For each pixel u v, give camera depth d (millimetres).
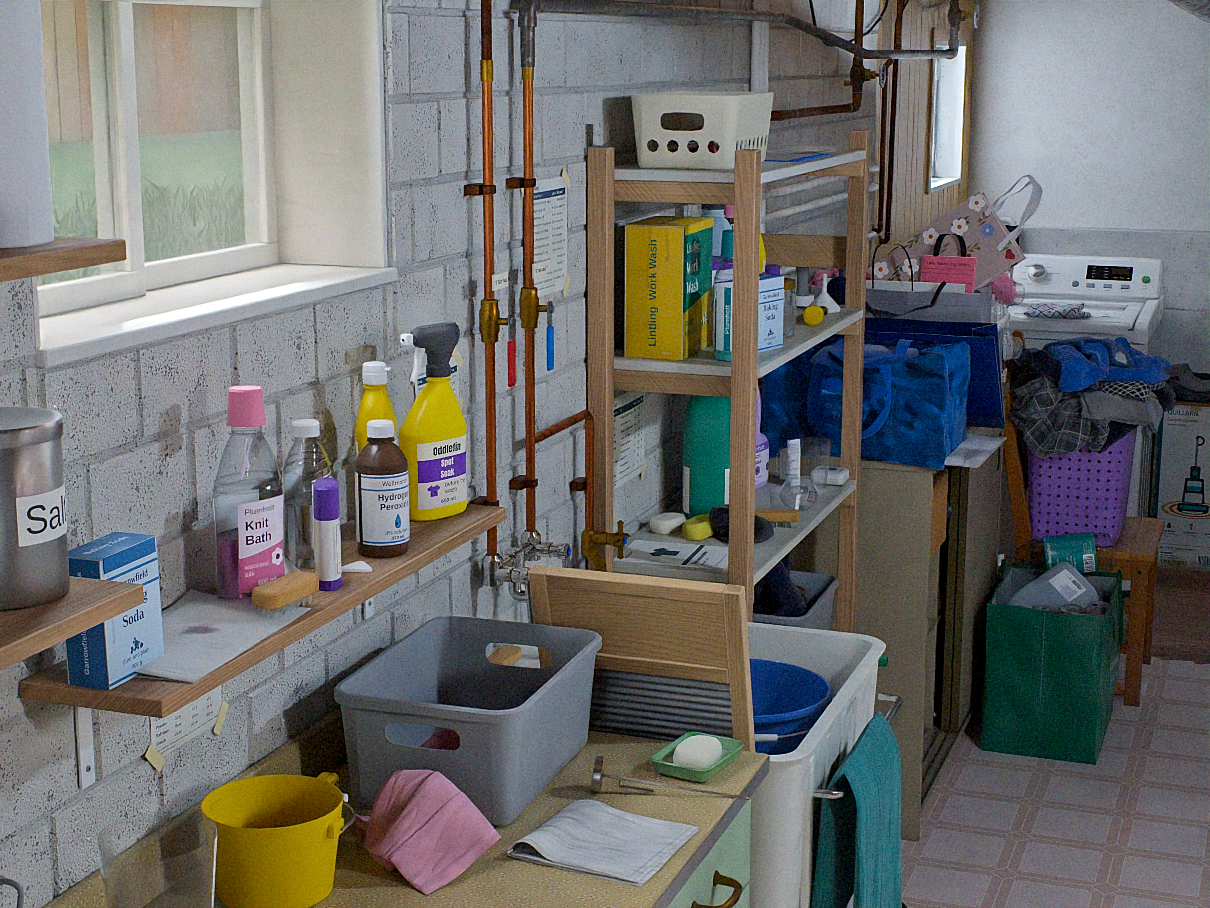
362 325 2569
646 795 2450
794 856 2699
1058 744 4953
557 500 3312
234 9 9240
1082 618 4870
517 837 2319
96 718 2051
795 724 2971
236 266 2581
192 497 2205
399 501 2367
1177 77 6857
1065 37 6964
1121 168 6985
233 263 2574
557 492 3309
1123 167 6982
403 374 2698
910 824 4450
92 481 2012
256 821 2222
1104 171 7008
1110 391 5250
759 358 3422
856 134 4017
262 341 2319
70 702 1894
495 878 2204
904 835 4460
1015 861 4345
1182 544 6779
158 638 1956
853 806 2906
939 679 5291
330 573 2229
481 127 2891
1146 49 6875
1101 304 6668
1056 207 7093
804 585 4241
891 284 4729
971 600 4999
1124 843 4445
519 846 2285
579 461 3402
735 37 4130
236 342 2264
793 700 3180
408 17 2636
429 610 2838
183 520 2185
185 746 2222
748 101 3348
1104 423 5158
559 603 2655
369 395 2444
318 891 2131
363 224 2631
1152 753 5015
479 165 2895
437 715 2314
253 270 2607
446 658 2680
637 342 3421
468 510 2624
